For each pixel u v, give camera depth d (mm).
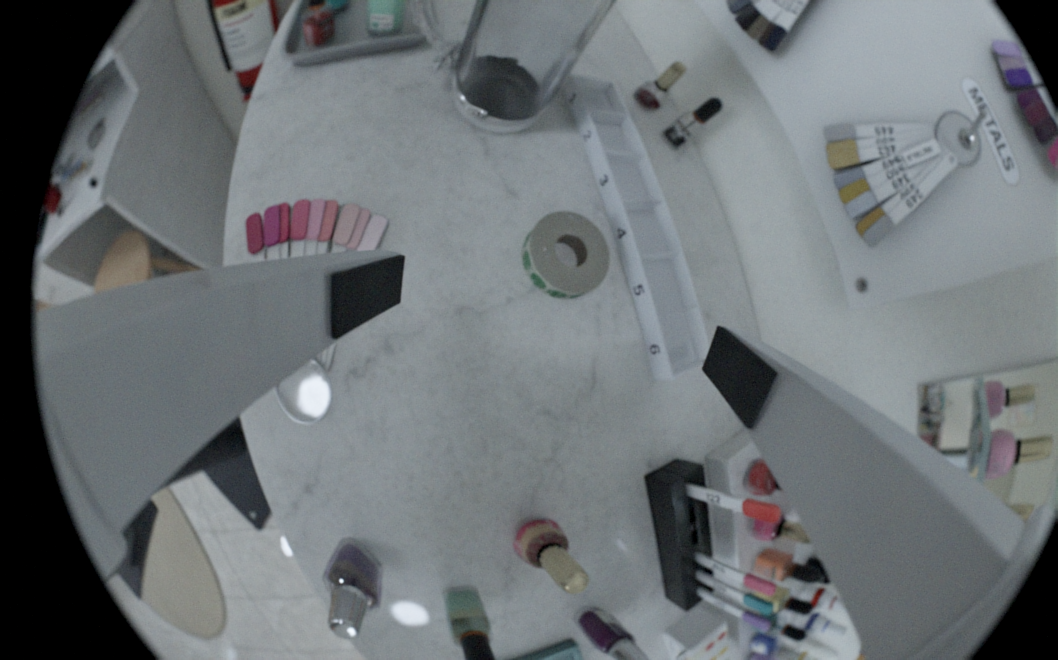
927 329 159
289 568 629
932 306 153
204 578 396
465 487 194
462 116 237
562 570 145
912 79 100
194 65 266
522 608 187
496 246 232
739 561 242
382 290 78
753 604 155
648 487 242
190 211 430
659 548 236
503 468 207
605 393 246
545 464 218
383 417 182
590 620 186
